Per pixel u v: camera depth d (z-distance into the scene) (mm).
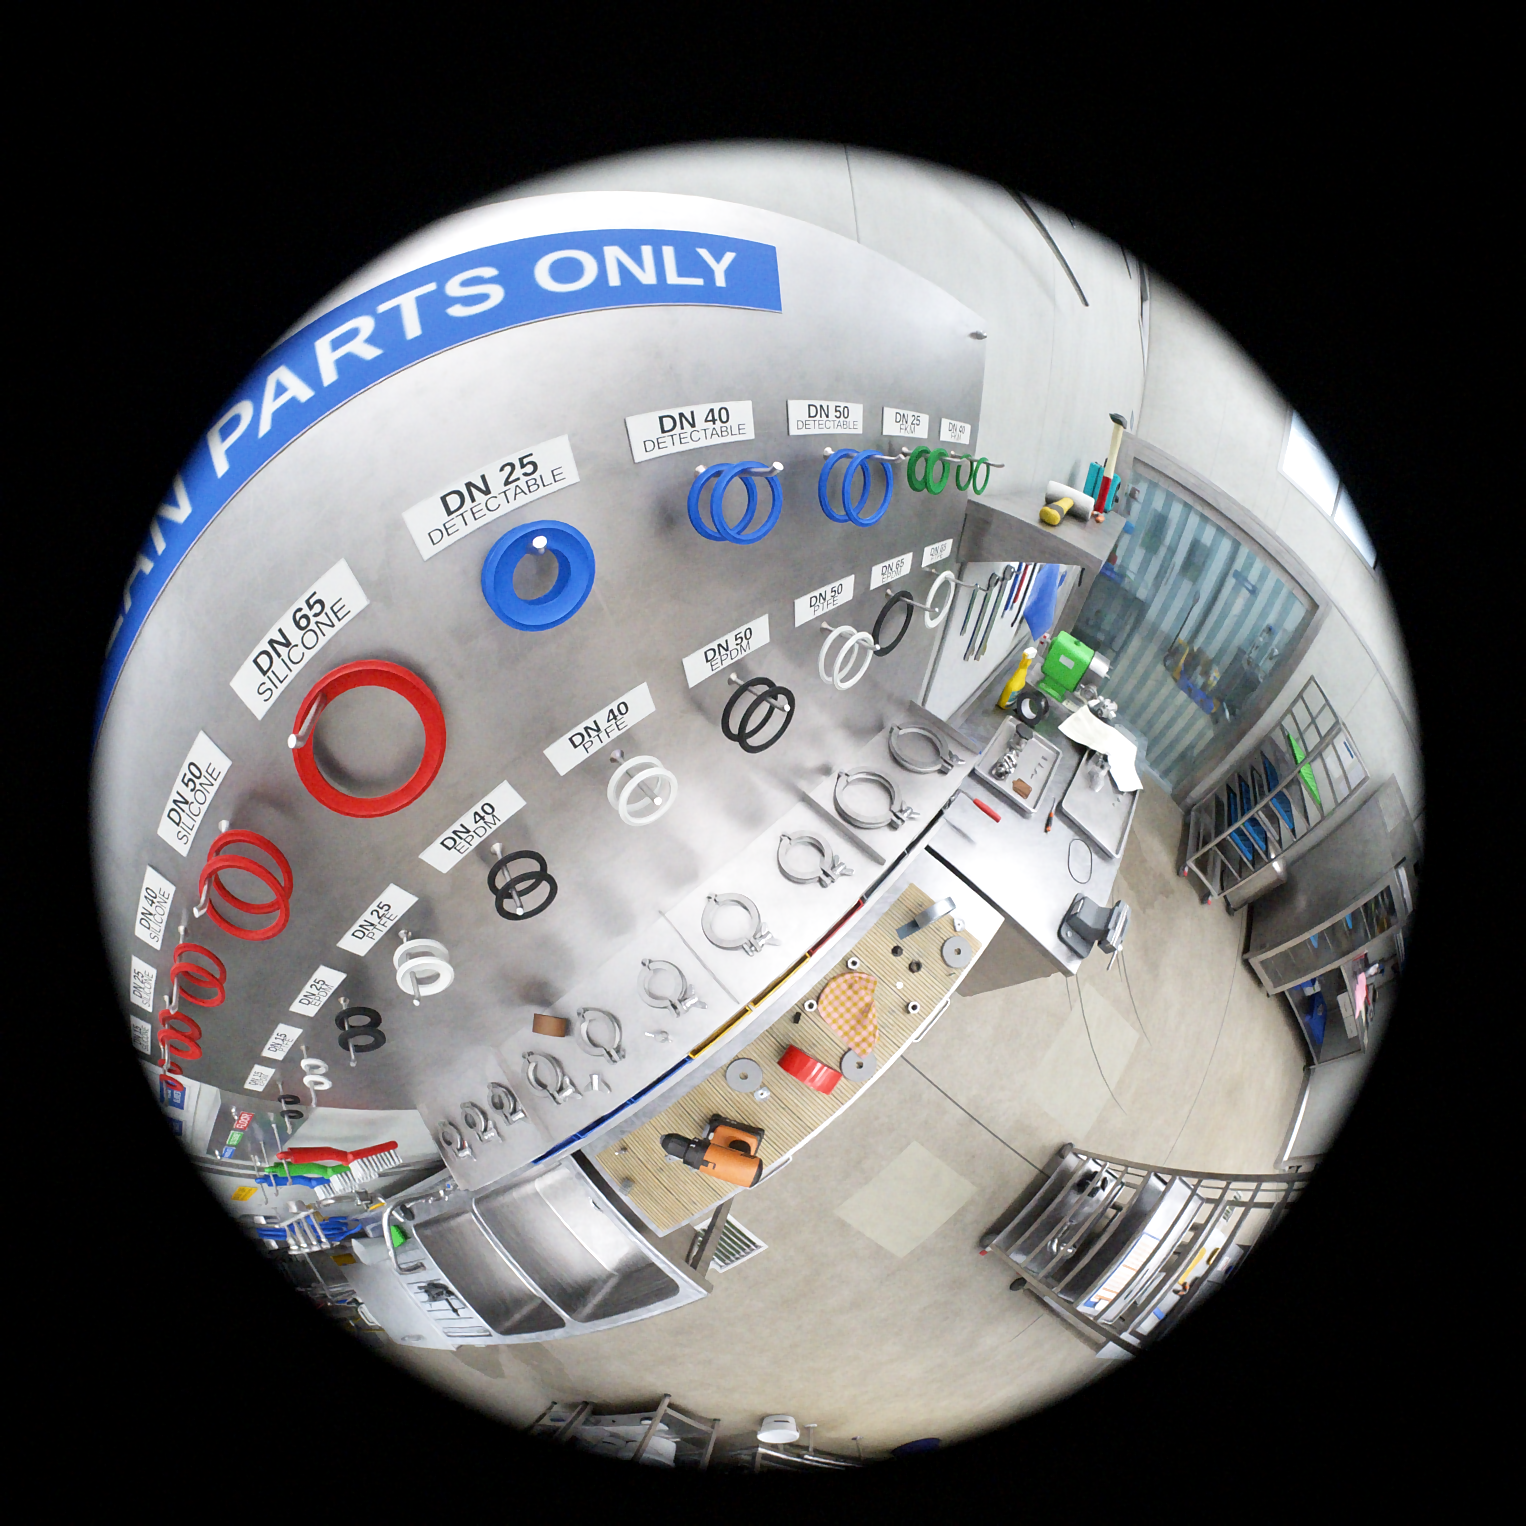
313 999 140
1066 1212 609
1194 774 1636
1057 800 1021
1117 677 2675
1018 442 359
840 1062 716
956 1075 1312
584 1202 710
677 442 143
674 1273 418
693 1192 560
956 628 638
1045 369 231
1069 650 1072
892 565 351
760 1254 901
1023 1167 963
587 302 51
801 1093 689
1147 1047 1098
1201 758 1592
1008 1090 1217
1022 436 352
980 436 303
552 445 107
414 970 188
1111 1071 1105
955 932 851
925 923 804
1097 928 712
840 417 181
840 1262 839
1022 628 1218
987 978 1148
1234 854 1194
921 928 847
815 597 310
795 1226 987
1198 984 1161
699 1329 579
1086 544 318
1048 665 1187
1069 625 2025
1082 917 751
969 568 512
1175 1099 827
